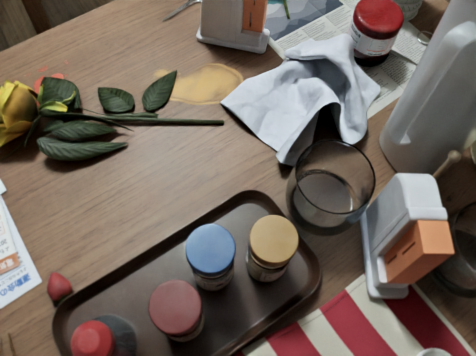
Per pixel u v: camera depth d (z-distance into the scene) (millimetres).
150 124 554
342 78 591
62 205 487
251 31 609
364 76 584
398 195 385
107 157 525
